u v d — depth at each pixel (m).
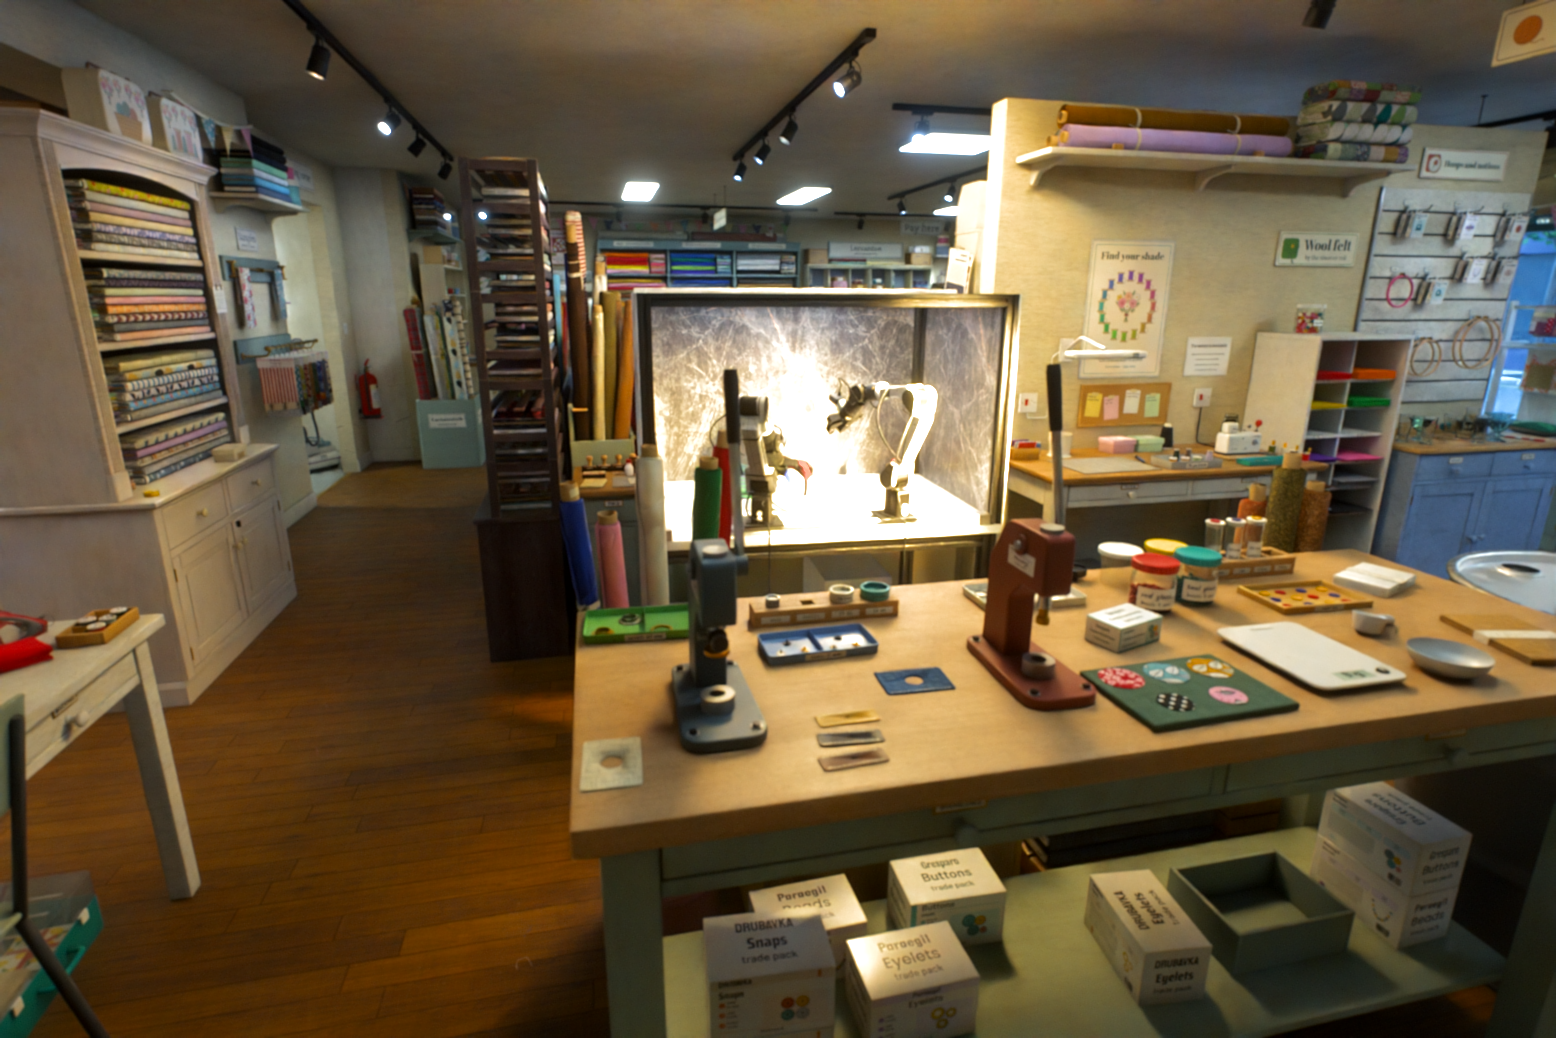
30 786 2.441
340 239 6.634
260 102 4.342
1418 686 1.213
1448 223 3.766
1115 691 1.170
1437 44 3.282
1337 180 3.593
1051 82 3.885
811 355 3.193
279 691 3.029
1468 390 4.053
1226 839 2.077
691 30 3.138
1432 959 1.549
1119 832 1.997
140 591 2.803
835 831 1.003
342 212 6.631
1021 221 3.307
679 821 0.906
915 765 1.005
